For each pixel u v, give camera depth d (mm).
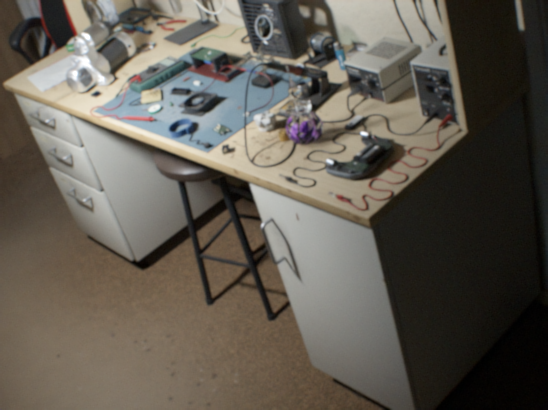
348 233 1724
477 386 2139
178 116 2179
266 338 2517
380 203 1632
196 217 3036
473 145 1814
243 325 2593
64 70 2699
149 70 2392
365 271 1762
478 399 2102
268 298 2553
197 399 2377
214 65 2287
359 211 1629
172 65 2390
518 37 1804
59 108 2506
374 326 1874
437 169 1717
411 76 1961
